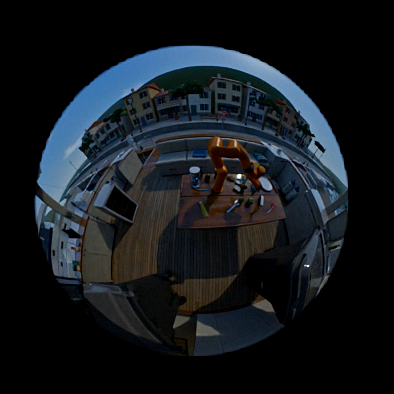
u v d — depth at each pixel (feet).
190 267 3.704
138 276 3.342
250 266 2.785
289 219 3.420
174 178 6.954
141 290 1.238
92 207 3.643
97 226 3.203
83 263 1.310
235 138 5.422
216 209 2.775
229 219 2.565
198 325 1.080
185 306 2.370
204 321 1.345
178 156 6.062
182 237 4.591
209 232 4.606
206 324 1.111
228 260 3.682
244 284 2.735
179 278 3.392
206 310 2.123
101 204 2.850
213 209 2.785
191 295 2.796
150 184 6.919
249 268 2.737
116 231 4.919
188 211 2.830
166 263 3.863
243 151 1.428
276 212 2.412
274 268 1.276
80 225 2.274
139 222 5.224
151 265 3.784
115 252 4.062
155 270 3.632
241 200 2.668
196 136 5.676
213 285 3.037
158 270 3.638
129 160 6.225
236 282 2.916
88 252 1.988
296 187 3.396
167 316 0.966
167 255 4.102
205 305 2.348
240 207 2.718
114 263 3.604
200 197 3.047
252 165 1.597
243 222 2.456
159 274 3.256
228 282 3.007
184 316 1.899
